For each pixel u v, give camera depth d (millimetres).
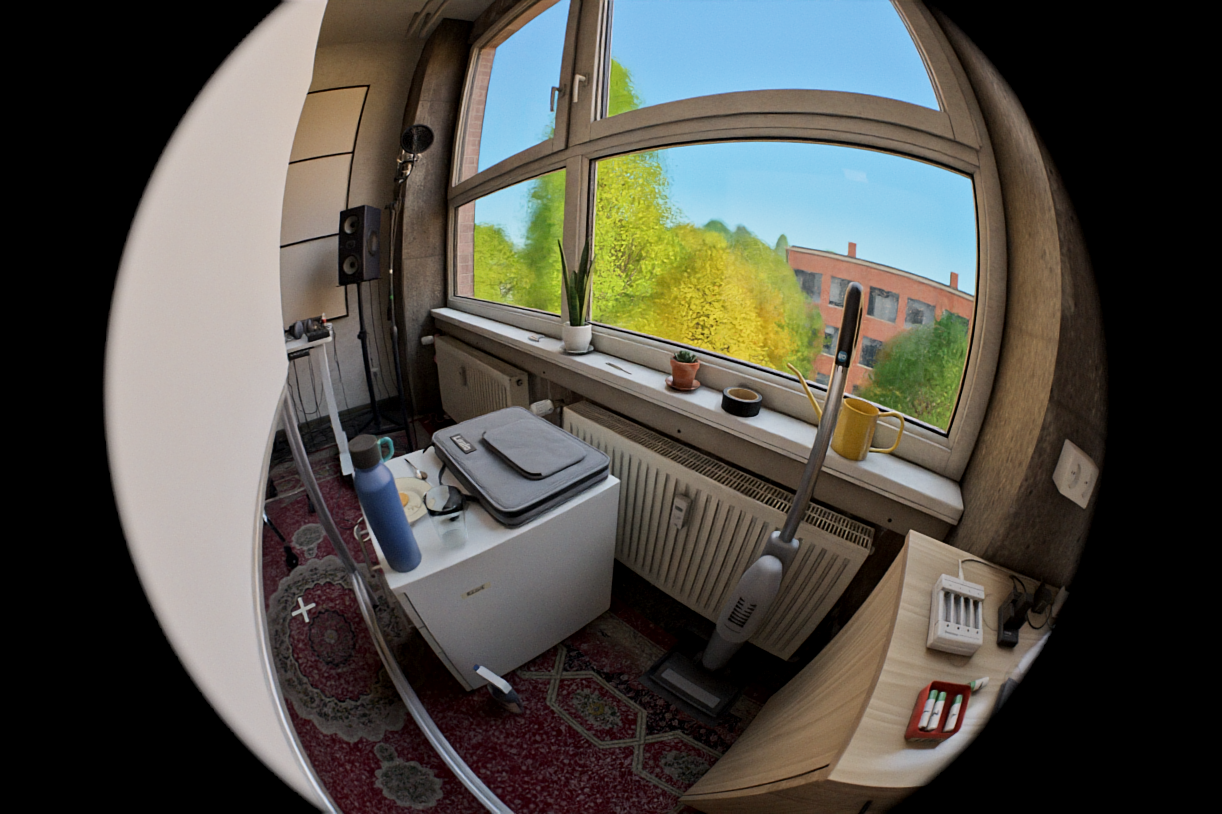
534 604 712
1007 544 180
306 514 1186
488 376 1565
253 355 302
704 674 740
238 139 97
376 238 1751
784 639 704
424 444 1986
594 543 805
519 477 695
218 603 57
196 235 83
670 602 1085
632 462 1004
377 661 663
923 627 183
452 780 345
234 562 107
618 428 1057
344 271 1591
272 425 407
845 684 228
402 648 751
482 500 656
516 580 646
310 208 1496
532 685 739
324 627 687
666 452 928
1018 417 227
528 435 833
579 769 470
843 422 611
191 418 98
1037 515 129
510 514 609
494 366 1544
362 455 397
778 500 723
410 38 1280
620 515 1092
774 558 547
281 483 1325
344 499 1376
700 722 613
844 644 355
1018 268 216
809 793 86
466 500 658
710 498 825
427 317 2208
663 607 1065
